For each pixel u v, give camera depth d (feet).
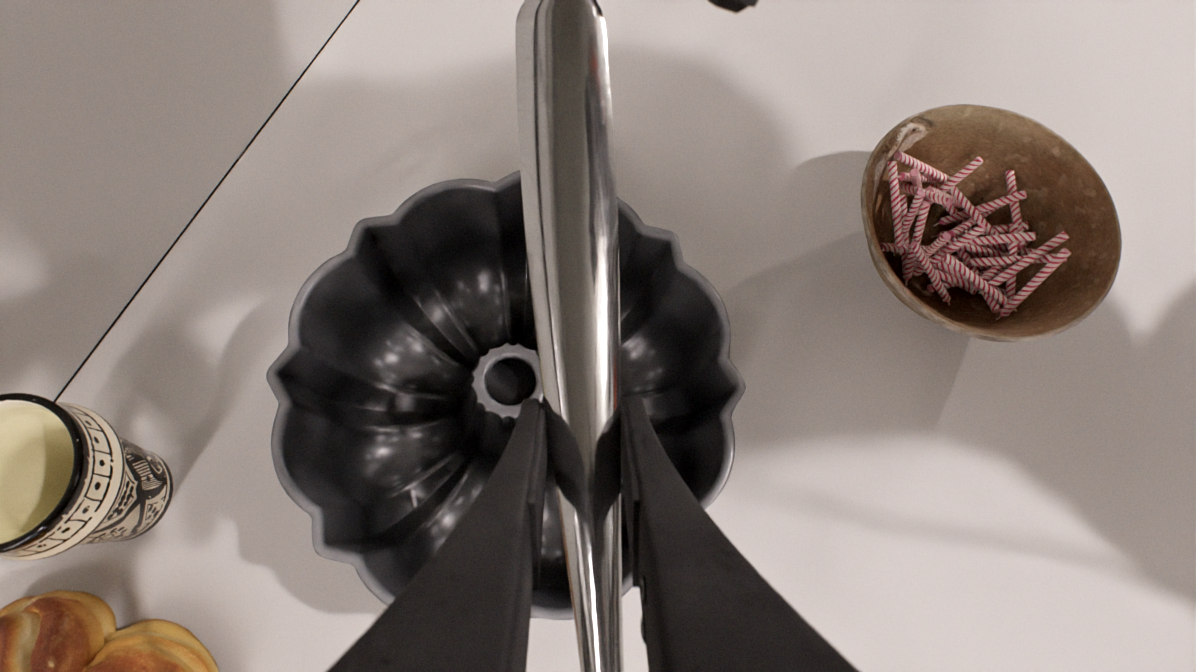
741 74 1.992
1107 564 1.648
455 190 1.499
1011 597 1.616
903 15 2.080
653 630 0.336
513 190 1.526
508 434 1.428
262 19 1.701
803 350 1.763
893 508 1.661
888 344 1.779
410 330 1.672
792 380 1.739
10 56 1.210
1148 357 1.804
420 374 1.677
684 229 1.844
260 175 1.829
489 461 1.565
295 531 1.581
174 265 1.747
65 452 1.475
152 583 1.535
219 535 1.570
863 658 1.562
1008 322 1.636
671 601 0.327
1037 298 1.676
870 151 1.940
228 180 1.820
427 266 1.636
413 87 1.927
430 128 1.893
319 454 1.452
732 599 0.327
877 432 1.712
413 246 1.549
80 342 1.631
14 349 1.477
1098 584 1.634
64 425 1.373
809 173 1.910
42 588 1.522
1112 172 1.959
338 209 1.812
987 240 1.673
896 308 1.809
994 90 2.019
